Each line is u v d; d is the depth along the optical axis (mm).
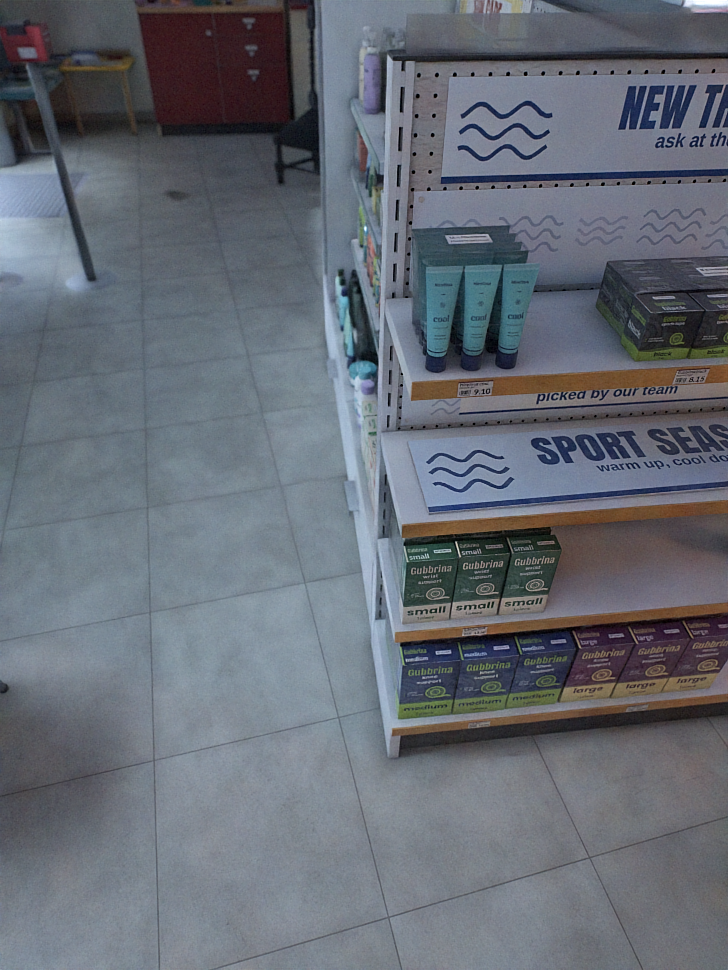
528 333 1032
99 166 4997
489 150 984
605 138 991
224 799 1519
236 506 2243
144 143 5462
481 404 1291
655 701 1535
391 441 1281
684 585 1407
